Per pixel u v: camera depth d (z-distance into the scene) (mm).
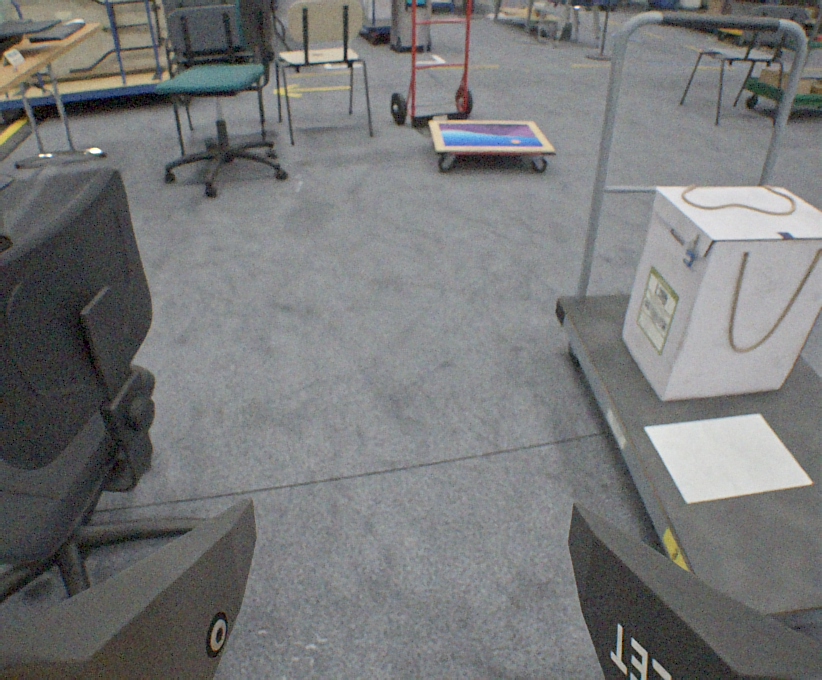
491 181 2885
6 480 831
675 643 77
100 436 916
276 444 1495
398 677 1026
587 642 1072
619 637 93
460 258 2260
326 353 1794
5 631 70
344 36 3082
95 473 872
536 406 1606
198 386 1671
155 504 1338
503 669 1035
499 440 1506
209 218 2564
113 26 3707
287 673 1029
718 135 3638
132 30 4075
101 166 3158
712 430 1248
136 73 4254
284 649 1066
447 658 1055
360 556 1236
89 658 66
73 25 2781
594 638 103
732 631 72
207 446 1486
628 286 2105
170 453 1464
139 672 76
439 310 1977
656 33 7232
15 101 3818
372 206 2642
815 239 1094
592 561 105
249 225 2500
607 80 4797
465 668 1039
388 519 1313
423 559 1230
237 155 2877
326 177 2928
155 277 2162
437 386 1674
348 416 1578
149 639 79
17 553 743
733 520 1056
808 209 1202
